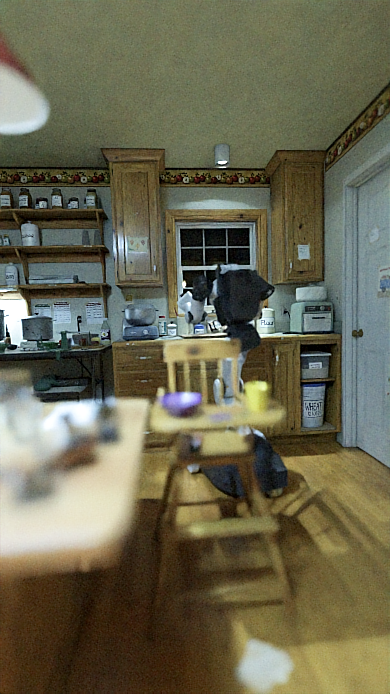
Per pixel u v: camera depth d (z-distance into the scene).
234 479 1.966
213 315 3.228
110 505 0.587
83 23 1.591
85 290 3.135
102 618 1.234
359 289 2.633
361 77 2.011
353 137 2.486
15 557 0.494
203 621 1.209
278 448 2.779
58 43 1.700
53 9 1.515
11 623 0.754
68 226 3.080
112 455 0.807
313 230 2.970
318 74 1.975
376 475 2.263
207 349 1.515
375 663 1.045
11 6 1.495
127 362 2.609
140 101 2.168
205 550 1.580
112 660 1.080
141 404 1.292
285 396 2.747
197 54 1.798
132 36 1.672
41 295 3.105
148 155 2.791
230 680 1.009
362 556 1.509
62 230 3.096
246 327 2.104
